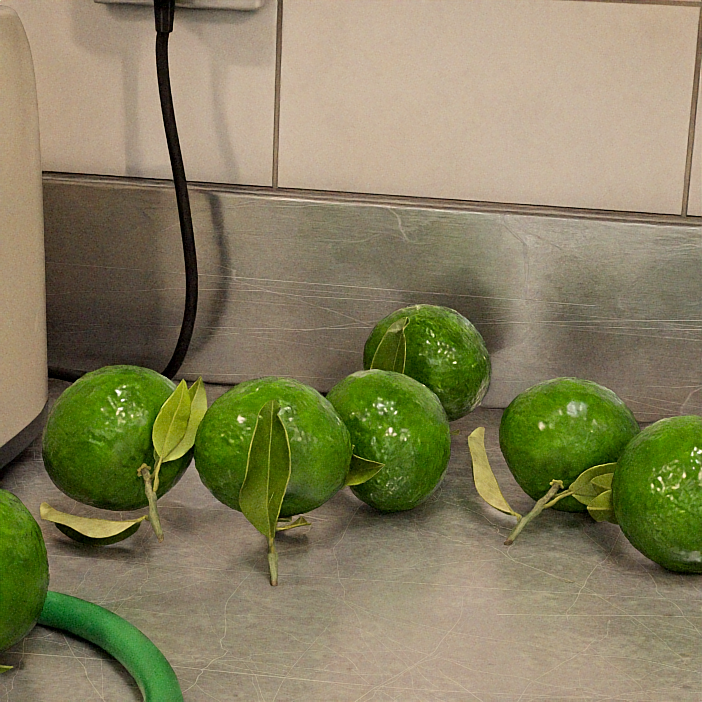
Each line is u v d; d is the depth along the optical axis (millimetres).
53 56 830
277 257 822
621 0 775
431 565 620
